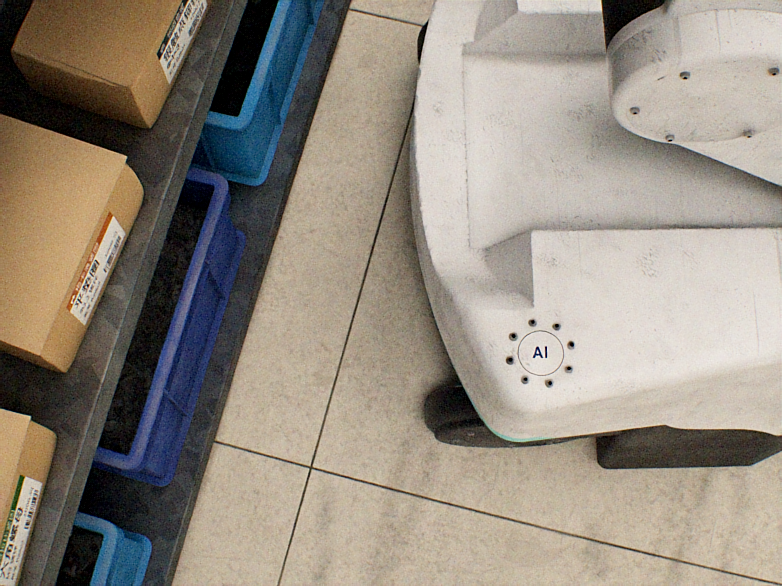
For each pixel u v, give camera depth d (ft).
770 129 2.763
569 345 3.244
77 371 2.624
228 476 4.378
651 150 3.708
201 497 4.354
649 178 3.679
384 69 4.882
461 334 3.398
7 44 2.875
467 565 4.281
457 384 3.948
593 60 3.803
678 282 3.310
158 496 3.901
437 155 3.623
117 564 3.398
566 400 3.240
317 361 4.511
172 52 2.738
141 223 2.730
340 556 4.291
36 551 2.502
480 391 3.482
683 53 2.427
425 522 4.329
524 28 3.658
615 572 4.271
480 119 3.739
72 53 2.611
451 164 3.615
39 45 2.618
